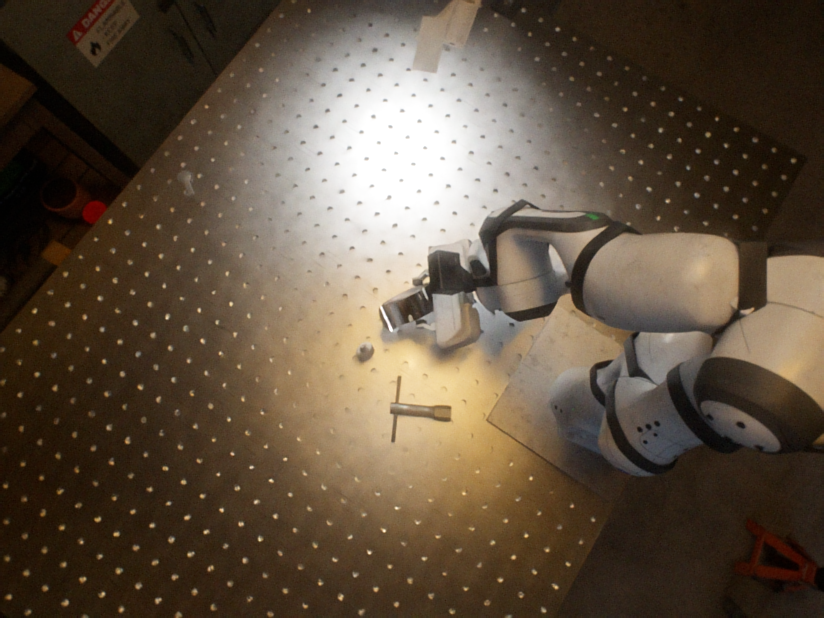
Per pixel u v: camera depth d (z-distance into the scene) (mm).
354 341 1163
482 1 1347
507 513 1092
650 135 1273
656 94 1296
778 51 2211
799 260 487
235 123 1270
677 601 1772
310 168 1247
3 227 1775
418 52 1313
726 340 488
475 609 1054
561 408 1085
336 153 1256
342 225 1219
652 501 1837
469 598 1058
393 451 1115
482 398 1140
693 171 1255
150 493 1094
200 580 1060
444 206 1231
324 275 1194
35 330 1161
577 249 627
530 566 1071
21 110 1202
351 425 1125
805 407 429
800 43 2219
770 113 2151
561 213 693
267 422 1125
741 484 1852
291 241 1210
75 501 1089
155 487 1096
